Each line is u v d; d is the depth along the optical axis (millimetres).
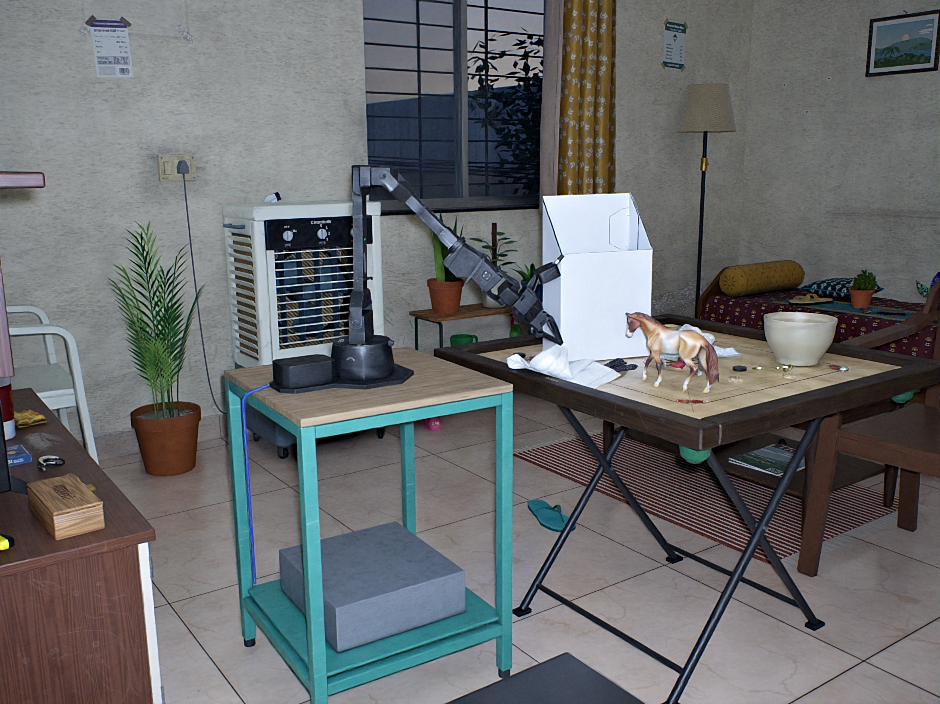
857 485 3093
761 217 5315
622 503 2960
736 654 2046
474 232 4294
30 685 1523
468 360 2030
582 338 2058
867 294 4193
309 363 1783
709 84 4701
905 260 4620
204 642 2117
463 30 4186
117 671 1608
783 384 1848
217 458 3450
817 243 5029
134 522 1625
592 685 1123
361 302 1816
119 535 1568
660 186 4983
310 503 1620
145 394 3504
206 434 3669
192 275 3532
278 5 3548
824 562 2512
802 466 2858
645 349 2115
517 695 1103
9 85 3052
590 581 2410
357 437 3701
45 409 2390
